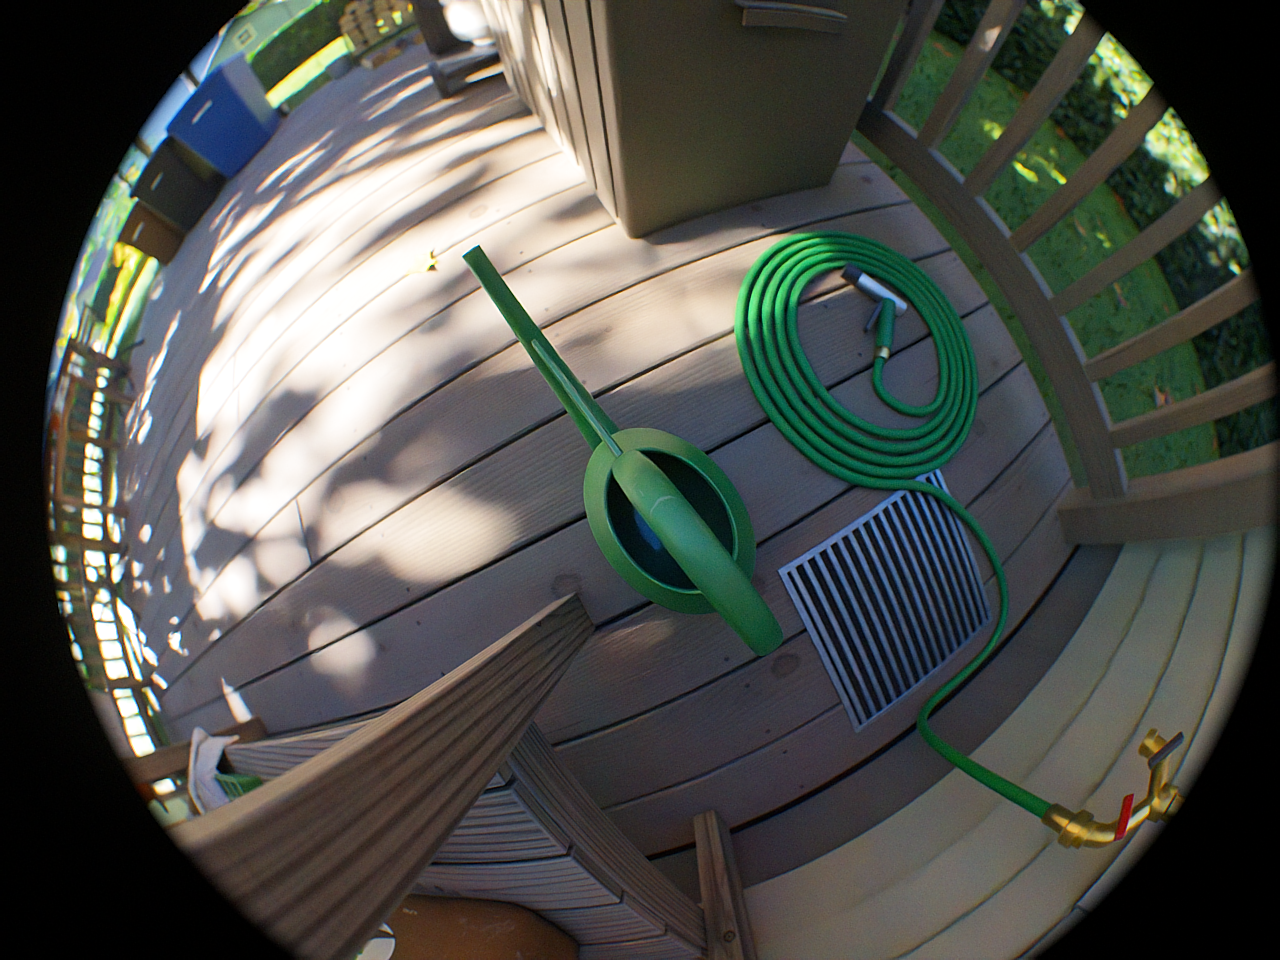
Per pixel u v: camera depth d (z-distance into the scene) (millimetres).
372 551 495
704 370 538
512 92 686
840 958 106
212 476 513
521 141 634
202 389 555
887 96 408
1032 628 440
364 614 478
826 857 287
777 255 557
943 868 164
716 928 189
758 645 227
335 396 537
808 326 551
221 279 631
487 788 188
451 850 172
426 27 481
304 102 957
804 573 492
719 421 527
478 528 503
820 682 468
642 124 349
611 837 237
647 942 152
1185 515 169
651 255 571
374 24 683
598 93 307
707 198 540
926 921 102
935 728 418
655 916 174
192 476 513
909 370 541
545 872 172
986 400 535
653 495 218
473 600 487
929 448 510
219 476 513
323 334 561
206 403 547
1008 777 226
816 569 493
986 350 552
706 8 194
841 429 510
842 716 457
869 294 550
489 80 713
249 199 722
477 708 175
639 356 542
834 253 558
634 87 289
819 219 592
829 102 376
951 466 517
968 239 481
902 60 310
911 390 536
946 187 452
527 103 618
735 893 251
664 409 529
